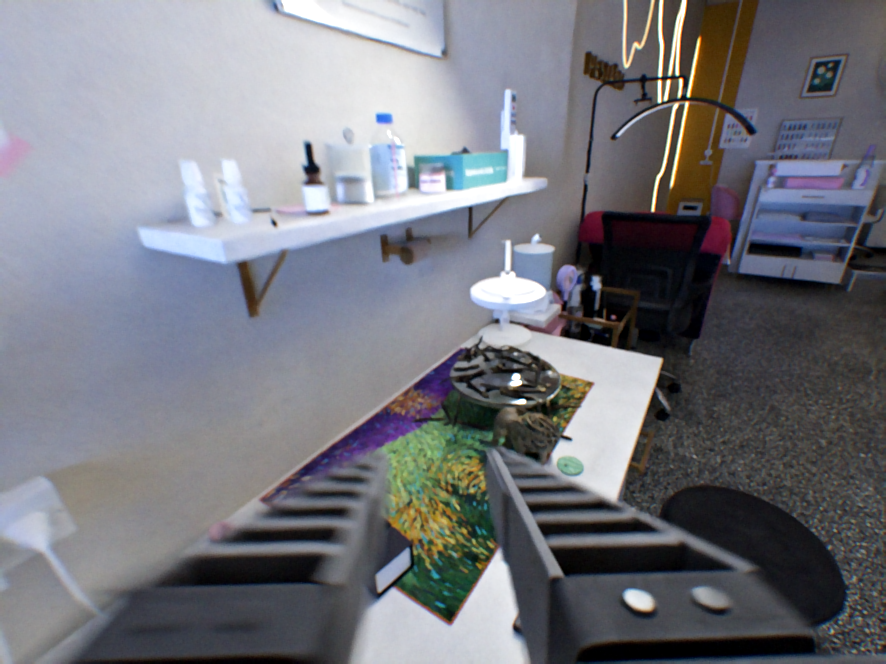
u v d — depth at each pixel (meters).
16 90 0.396
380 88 0.788
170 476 0.597
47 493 0.456
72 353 0.473
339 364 0.845
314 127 0.683
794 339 2.985
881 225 5.123
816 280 3.925
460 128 1.043
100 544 0.538
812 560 0.857
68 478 0.494
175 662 0.051
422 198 0.724
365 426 0.908
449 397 1.007
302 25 0.629
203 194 0.479
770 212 4.019
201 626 0.055
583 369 1.121
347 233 0.554
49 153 0.424
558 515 0.087
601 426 0.892
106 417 0.514
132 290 0.510
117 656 0.051
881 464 1.818
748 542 0.895
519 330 1.310
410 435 0.876
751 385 2.432
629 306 1.980
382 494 0.113
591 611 0.058
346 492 0.102
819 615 0.773
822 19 5.015
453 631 0.519
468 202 0.803
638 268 1.978
